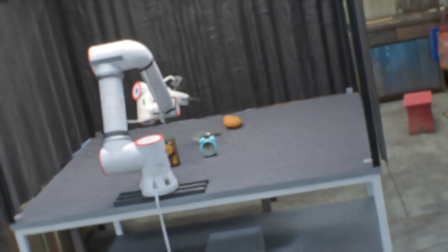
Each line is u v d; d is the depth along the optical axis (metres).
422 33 6.433
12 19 3.418
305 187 2.819
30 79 3.501
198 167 3.215
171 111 3.257
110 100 2.945
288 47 3.931
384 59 6.523
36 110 3.511
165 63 4.032
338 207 3.988
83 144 4.322
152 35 4.001
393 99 6.660
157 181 2.884
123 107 2.969
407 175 4.840
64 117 3.863
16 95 3.339
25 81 3.446
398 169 4.980
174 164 3.291
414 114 5.567
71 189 3.295
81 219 2.957
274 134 3.463
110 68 2.958
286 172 2.909
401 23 6.415
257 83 4.010
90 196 3.139
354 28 2.630
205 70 4.006
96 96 4.136
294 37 3.899
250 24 3.923
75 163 3.712
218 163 3.210
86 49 4.063
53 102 3.721
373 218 3.755
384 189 4.692
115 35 4.024
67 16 4.026
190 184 2.984
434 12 6.429
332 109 3.677
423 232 3.988
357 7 2.667
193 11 3.931
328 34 3.884
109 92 2.951
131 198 2.936
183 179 3.097
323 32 3.881
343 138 3.179
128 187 3.149
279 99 4.020
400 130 5.792
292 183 2.810
